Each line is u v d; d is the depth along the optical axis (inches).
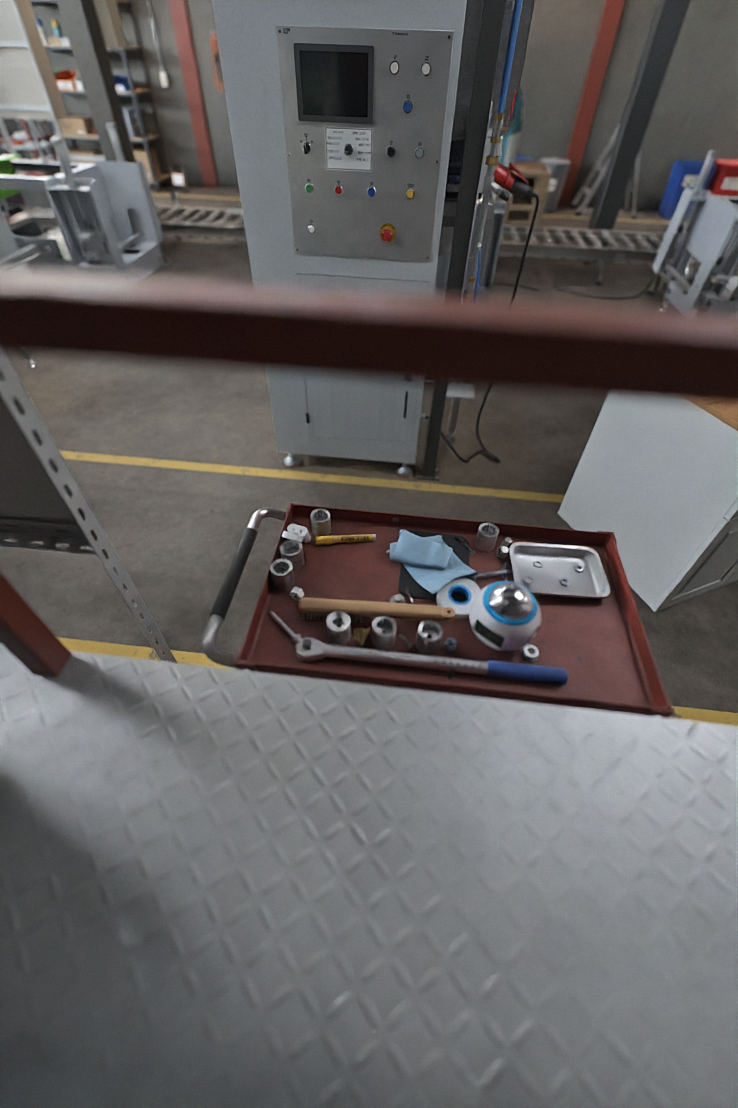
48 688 26.91
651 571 73.61
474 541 40.25
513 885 21.14
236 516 87.86
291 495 92.18
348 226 65.16
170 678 27.49
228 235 179.52
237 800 23.22
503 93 55.21
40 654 25.79
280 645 33.00
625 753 25.18
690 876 21.52
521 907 20.61
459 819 22.88
